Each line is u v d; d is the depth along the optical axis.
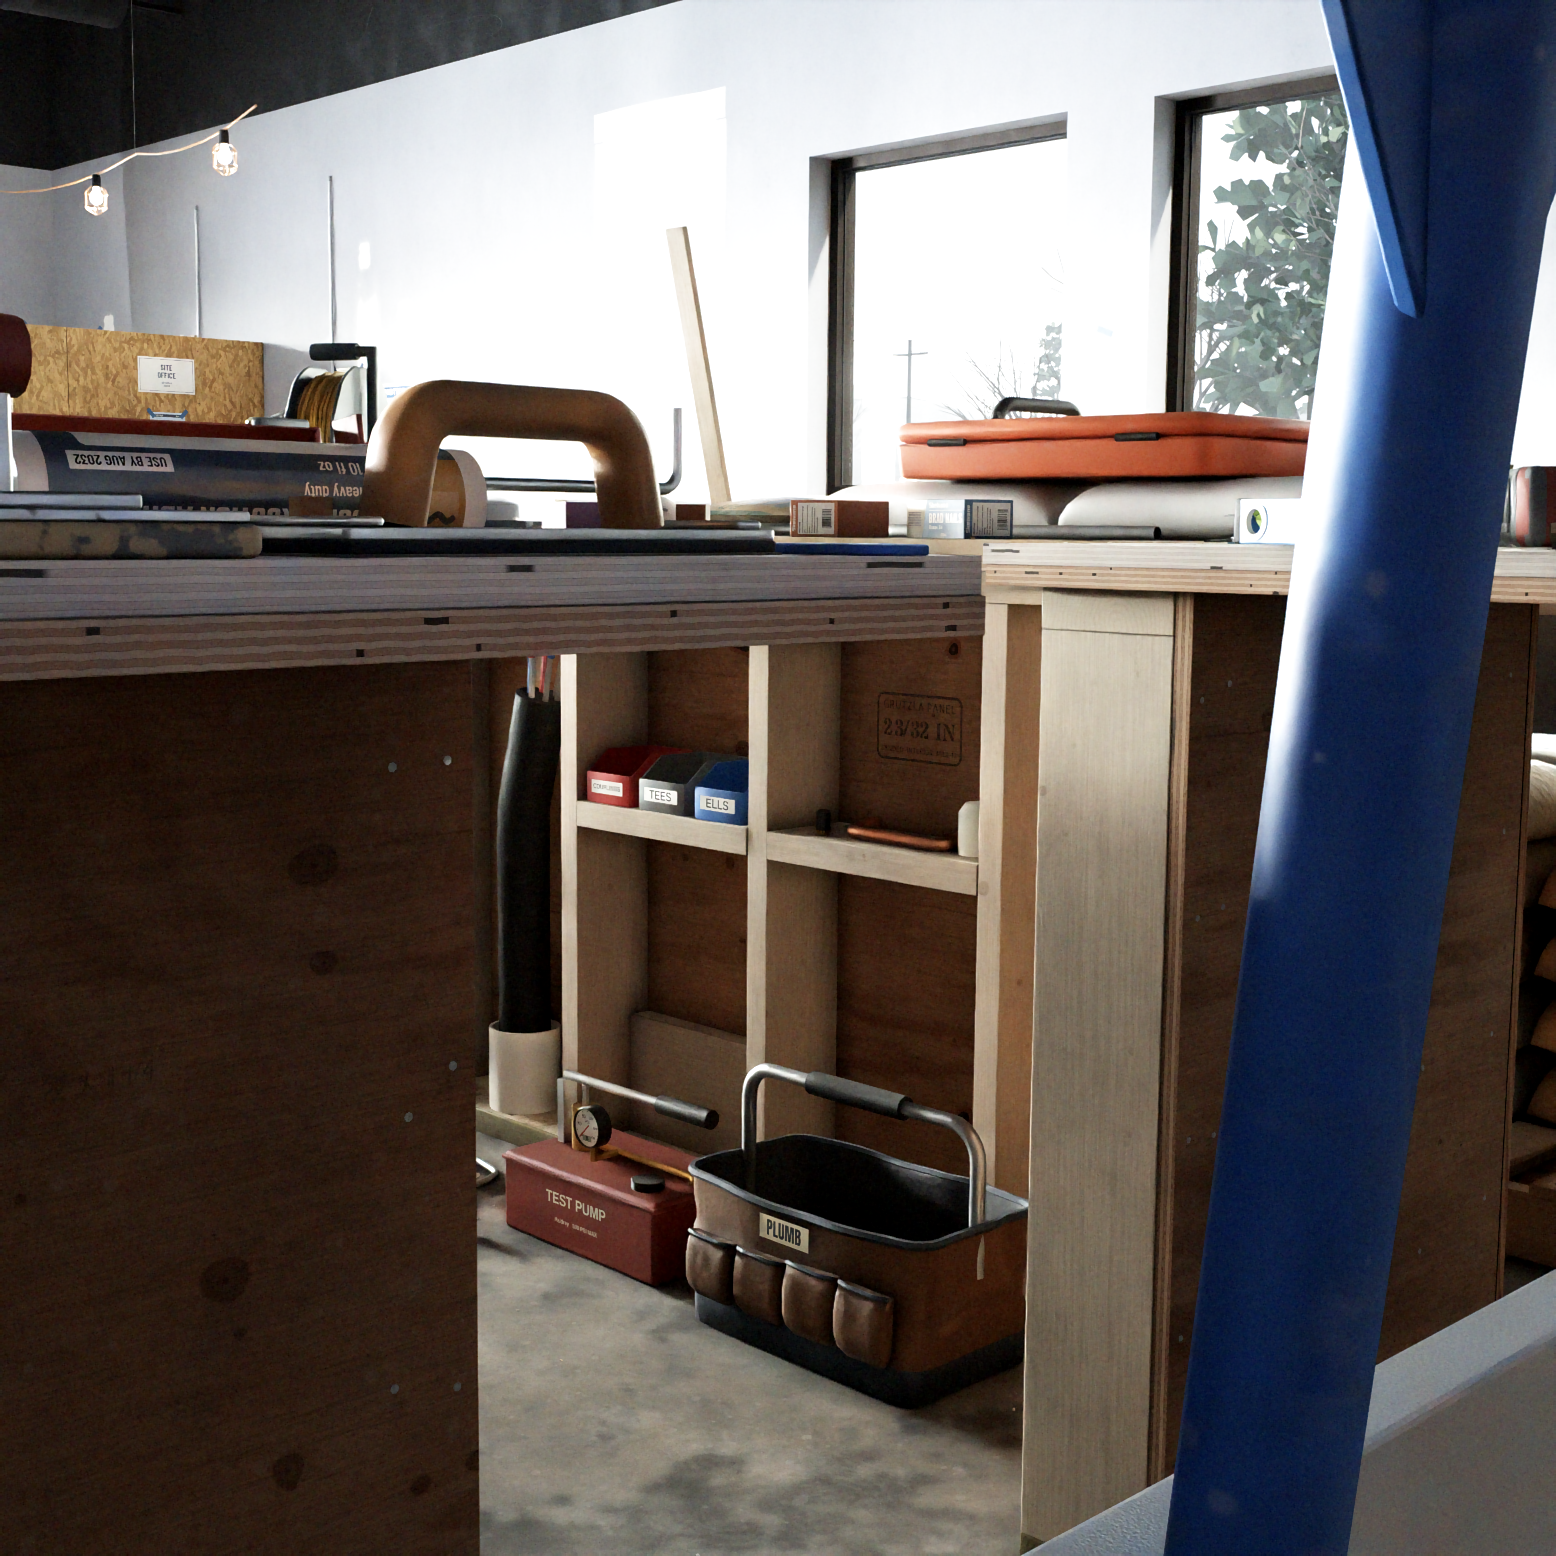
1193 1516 0.301
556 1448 2.142
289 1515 1.150
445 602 0.736
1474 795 2.047
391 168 11.040
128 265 13.258
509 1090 3.221
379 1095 1.166
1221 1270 0.295
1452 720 0.274
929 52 8.259
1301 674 0.278
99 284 13.567
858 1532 1.968
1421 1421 0.374
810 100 8.757
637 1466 2.102
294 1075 1.126
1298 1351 0.288
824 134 8.713
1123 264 7.659
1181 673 1.693
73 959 1.030
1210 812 1.724
